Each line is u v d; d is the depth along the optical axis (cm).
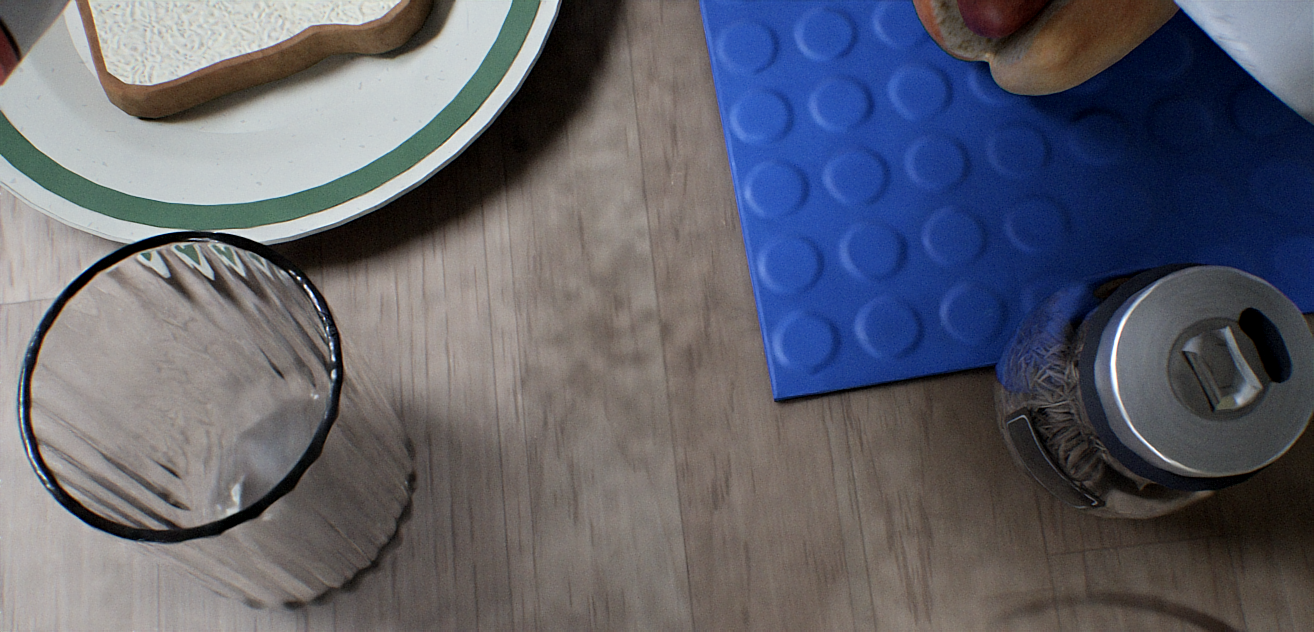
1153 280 32.5
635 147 44.4
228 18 44.2
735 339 42.4
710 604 40.1
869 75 44.4
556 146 44.5
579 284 43.1
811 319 42.1
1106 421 32.2
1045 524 40.4
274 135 44.2
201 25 44.2
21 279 43.9
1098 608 39.6
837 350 41.8
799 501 40.9
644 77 45.1
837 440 41.3
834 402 41.7
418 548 40.9
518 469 41.5
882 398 41.7
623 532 40.8
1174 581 39.8
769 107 44.2
